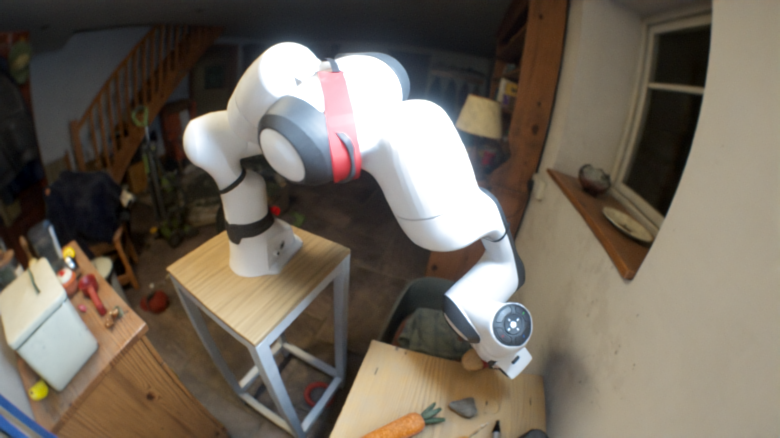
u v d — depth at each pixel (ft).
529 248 4.000
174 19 6.226
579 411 1.431
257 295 1.878
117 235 3.885
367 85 0.886
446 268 5.586
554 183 3.396
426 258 7.319
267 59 0.874
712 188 0.680
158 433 1.453
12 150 1.107
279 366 4.066
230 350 4.086
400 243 7.790
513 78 5.163
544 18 2.885
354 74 0.871
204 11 6.385
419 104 0.845
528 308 3.377
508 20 4.850
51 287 0.788
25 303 0.576
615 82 2.559
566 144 3.303
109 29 5.171
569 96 2.993
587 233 2.242
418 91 18.902
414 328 4.821
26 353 0.442
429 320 4.961
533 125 3.838
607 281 1.712
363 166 0.961
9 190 1.308
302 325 4.936
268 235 2.041
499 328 1.226
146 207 7.684
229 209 1.771
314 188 10.324
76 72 4.598
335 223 8.301
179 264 1.970
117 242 3.869
